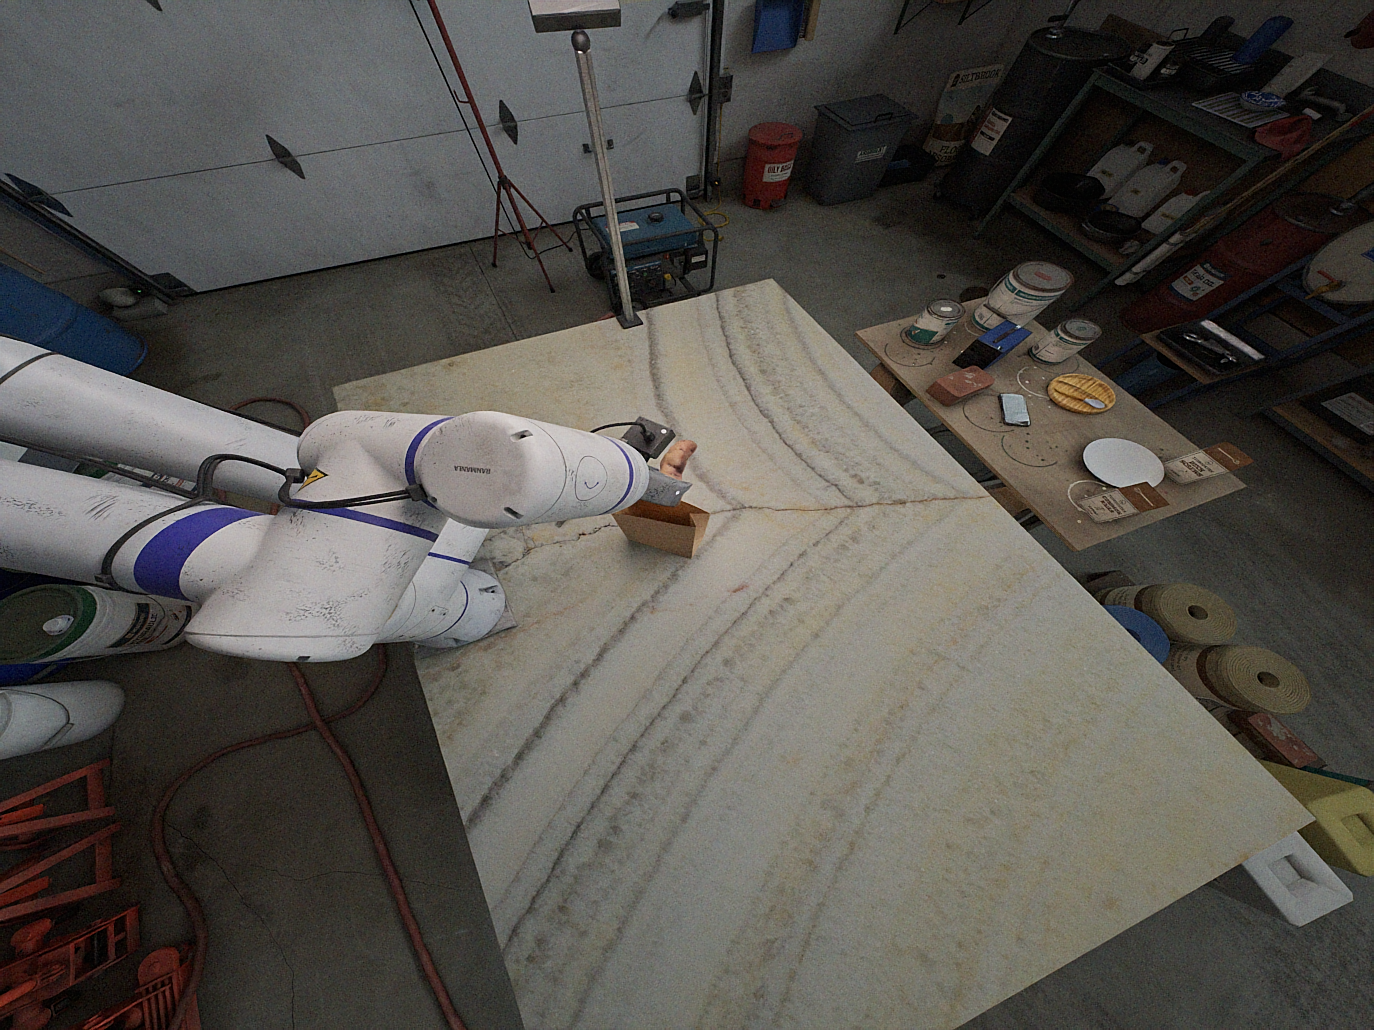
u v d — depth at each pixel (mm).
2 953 1233
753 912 662
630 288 2184
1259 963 1235
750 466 1009
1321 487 1915
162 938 1248
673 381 1120
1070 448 1155
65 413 411
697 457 1019
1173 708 789
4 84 1545
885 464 1013
